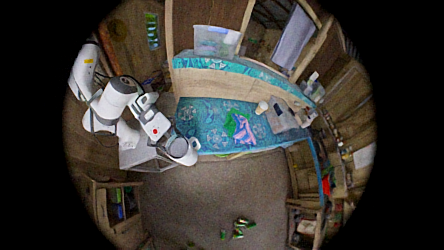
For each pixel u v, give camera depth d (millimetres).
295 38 333
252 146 551
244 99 773
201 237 510
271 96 738
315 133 776
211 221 709
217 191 995
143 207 536
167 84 1943
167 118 293
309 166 927
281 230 551
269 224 684
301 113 922
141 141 415
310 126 979
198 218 706
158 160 1021
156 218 517
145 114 170
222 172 1164
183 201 810
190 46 491
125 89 120
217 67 433
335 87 396
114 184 270
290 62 556
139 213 397
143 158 368
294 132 755
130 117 951
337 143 420
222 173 1155
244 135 543
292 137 702
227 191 1016
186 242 399
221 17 288
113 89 85
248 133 574
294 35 309
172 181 927
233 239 531
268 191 1070
